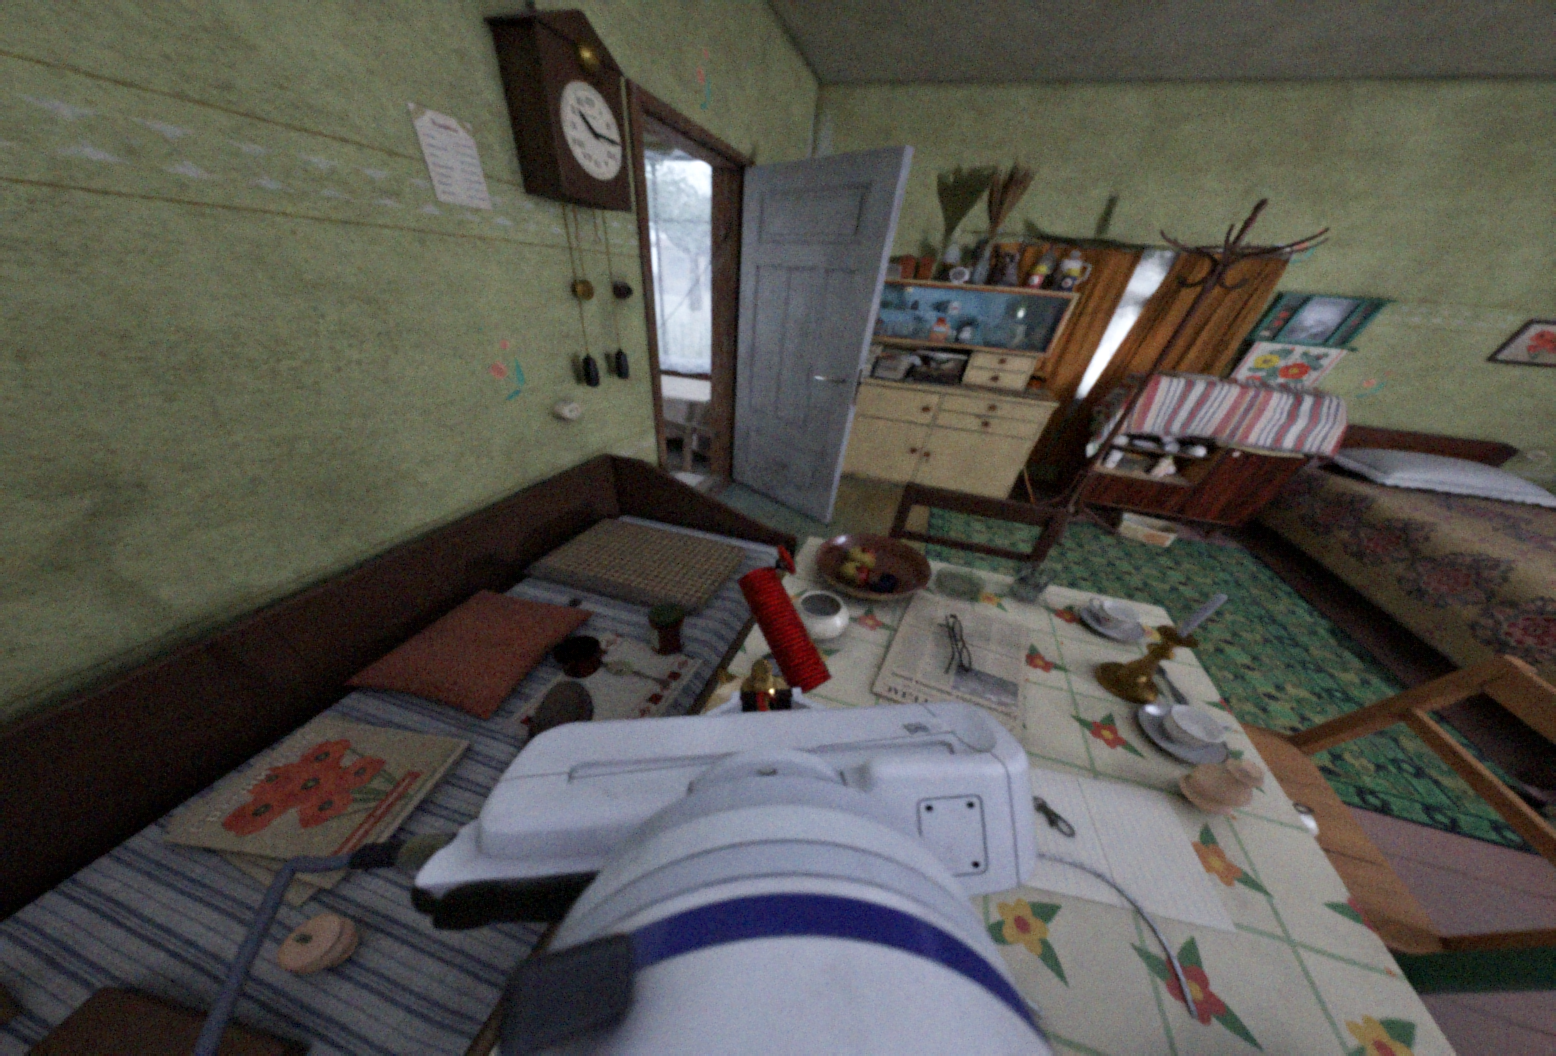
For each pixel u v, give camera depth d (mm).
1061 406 2798
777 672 698
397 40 733
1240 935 448
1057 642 815
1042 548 1171
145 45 528
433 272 887
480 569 1151
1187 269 2269
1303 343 2291
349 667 917
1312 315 2258
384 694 889
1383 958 440
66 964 534
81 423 565
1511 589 1507
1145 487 2501
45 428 543
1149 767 605
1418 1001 413
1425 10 1403
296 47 636
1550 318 2058
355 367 815
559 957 63
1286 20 1504
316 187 697
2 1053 474
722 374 2479
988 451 2659
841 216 1641
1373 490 2144
